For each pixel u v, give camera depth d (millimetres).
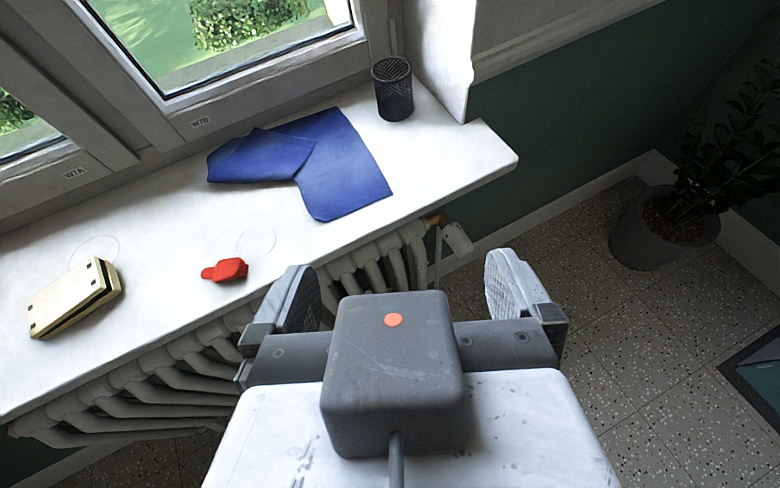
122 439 794
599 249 1408
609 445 1085
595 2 604
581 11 602
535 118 813
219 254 599
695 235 1143
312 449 81
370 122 723
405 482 73
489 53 572
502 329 108
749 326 1214
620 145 1228
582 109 887
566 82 756
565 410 83
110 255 620
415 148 676
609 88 867
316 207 623
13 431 634
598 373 1187
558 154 1036
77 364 526
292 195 648
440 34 616
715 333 1213
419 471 75
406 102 684
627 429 1101
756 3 881
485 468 74
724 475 1023
